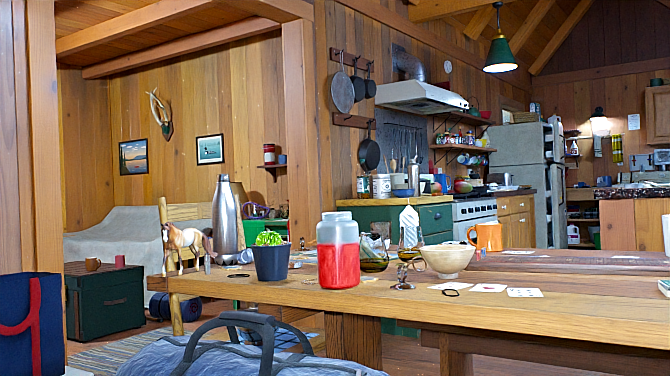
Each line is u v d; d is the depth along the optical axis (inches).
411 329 137.97
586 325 34.29
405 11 190.70
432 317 40.37
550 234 258.68
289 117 142.95
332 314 62.30
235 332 42.18
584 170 311.85
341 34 155.94
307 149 139.72
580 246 313.88
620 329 33.19
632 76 296.97
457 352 85.28
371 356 66.33
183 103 227.18
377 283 48.99
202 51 219.84
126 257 195.45
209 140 218.09
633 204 112.47
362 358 64.60
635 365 68.13
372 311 43.37
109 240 214.28
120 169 252.74
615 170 302.68
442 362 82.87
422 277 51.37
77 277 145.49
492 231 68.32
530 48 302.43
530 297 40.34
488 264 53.30
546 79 321.72
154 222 228.06
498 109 274.23
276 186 198.52
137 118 245.45
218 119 215.30
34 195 82.30
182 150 228.15
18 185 81.13
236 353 38.88
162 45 213.31
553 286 44.33
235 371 35.88
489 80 264.14
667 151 288.14
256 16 184.39
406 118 187.89
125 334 153.14
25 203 81.79
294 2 136.90
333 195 149.71
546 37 307.82
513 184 240.62
